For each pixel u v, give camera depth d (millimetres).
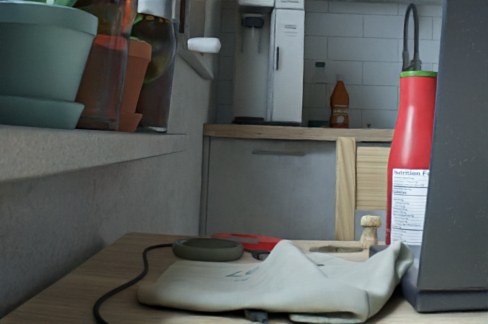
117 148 490
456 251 450
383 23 2832
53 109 444
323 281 447
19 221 508
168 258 645
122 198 915
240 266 608
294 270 483
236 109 2380
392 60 2801
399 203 736
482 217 447
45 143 321
